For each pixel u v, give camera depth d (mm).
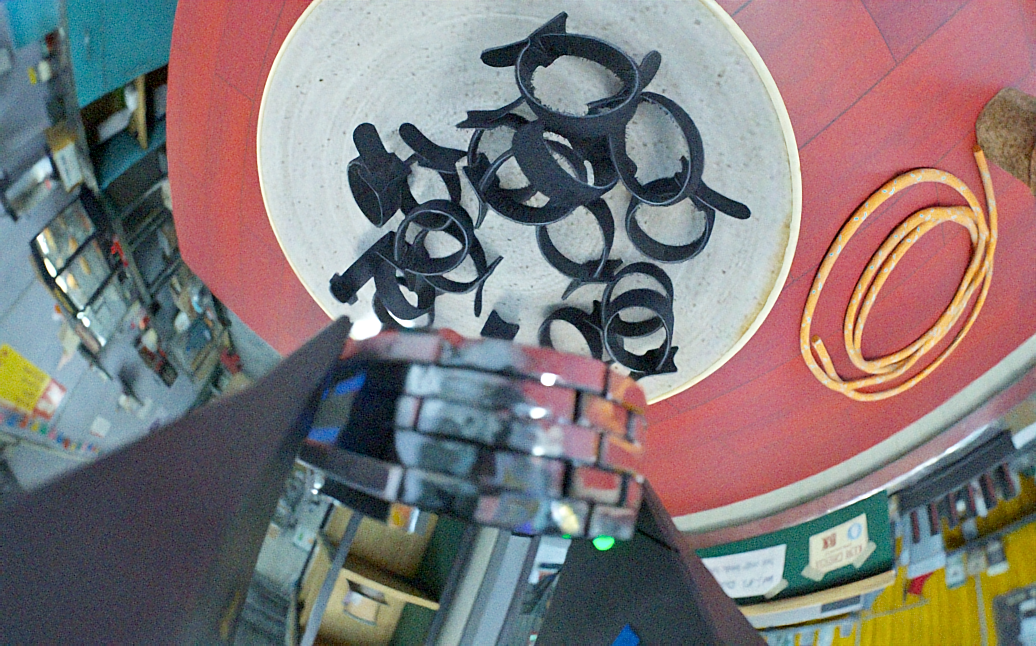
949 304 104
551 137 145
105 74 318
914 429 216
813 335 180
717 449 303
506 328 200
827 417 230
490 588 610
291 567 3133
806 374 205
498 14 103
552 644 51
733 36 70
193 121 185
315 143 159
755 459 305
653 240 159
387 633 659
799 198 98
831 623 595
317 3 87
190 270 1935
